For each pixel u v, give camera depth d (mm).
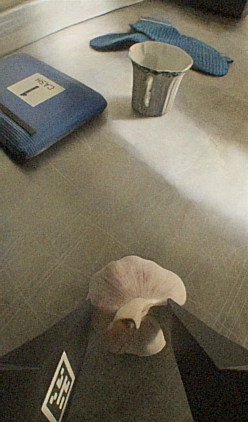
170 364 134
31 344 73
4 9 257
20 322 141
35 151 195
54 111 206
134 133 228
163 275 125
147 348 112
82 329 97
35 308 146
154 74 193
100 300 118
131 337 112
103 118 237
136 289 118
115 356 135
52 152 210
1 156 206
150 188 197
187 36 351
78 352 92
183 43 324
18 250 164
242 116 256
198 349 73
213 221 185
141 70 197
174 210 188
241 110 262
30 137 192
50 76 236
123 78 277
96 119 235
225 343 71
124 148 217
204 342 73
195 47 318
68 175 199
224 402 55
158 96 219
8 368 50
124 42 331
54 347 72
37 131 195
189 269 165
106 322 115
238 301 154
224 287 159
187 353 83
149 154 215
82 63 292
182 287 126
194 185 201
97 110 223
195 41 344
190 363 79
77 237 172
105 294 119
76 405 120
